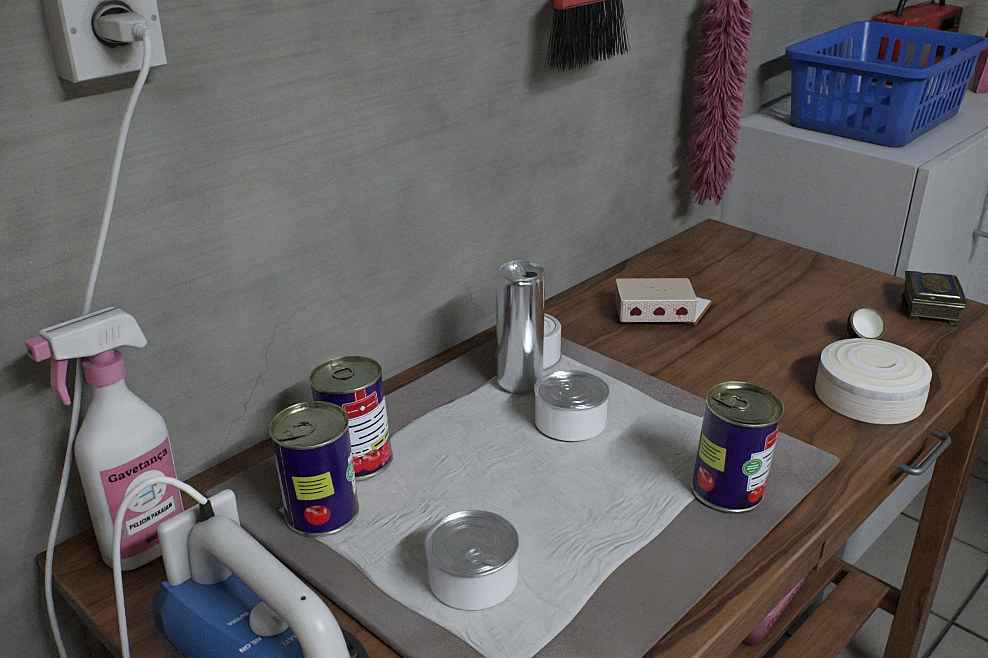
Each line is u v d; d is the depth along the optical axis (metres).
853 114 1.687
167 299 0.965
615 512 0.984
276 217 1.029
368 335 1.190
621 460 1.061
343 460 0.929
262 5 0.932
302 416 0.946
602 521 0.972
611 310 1.392
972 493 2.214
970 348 1.292
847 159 1.533
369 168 1.100
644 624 0.851
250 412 1.094
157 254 0.940
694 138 1.501
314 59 0.996
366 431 1.004
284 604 0.715
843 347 1.196
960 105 1.687
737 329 1.341
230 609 0.790
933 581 1.571
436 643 0.833
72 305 0.894
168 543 0.793
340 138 1.055
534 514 0.982
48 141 0.828
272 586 0.727
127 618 0.872
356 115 1.060
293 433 0.919
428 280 1.235
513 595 0.882
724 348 1.295
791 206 1.633
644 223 1.563
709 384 1.216
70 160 0.847
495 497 1.006
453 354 1.284
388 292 1.190
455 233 1.242
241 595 0.803
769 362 1.263
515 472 1.043
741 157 1.668
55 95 0.819
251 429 1.103
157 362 0.982
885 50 1.847
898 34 1.737
